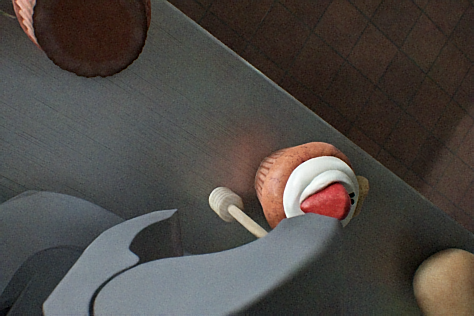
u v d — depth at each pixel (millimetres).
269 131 334
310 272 143
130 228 182
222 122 319
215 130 318
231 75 315
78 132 285
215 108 315
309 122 345
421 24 1449
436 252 395
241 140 327
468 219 1694
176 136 309
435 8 1458
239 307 118
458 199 1655
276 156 314
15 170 276
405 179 1546
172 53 298
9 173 275
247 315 119
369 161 372
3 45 261
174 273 138
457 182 1638
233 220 309
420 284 384
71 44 214
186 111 308
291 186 280
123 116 294
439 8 1463
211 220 330
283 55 1295
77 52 218
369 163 373
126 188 303
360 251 387
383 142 1483
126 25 219
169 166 311
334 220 193
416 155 1544
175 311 118
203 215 327
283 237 161
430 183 1591
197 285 130
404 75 1463
